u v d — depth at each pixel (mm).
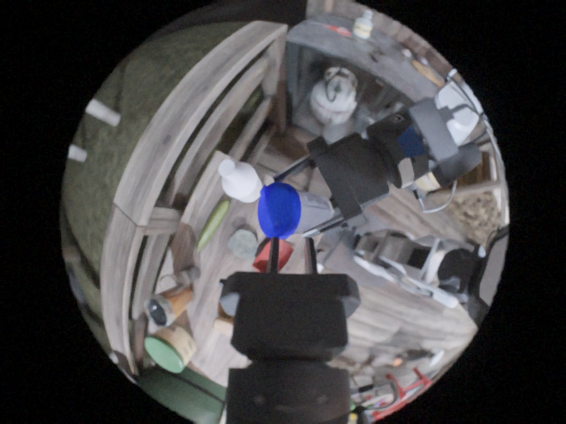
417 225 1318
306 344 100
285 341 103
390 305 1293
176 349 394
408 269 487
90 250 1324
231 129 1362
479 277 193
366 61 484
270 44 482
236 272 147
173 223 563
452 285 309
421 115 85
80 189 1356
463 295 235
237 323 114
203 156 600
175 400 318
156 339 375
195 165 581
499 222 570
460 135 124
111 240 354
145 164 360
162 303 343
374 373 1260
